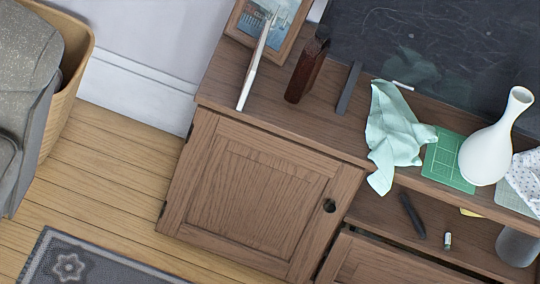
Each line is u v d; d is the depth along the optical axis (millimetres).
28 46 2821
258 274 3378
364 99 3102
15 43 2810
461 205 2976
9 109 2880
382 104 3085
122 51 3498
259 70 3072
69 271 3214
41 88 2877
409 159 2969
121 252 3307
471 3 2858
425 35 2949
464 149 2961
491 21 2876
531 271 3179
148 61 3499
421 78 3036
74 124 3563
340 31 3004
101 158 3505
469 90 3023
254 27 3097
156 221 3407
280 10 3052
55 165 3445
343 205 3066
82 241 3289
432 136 3046
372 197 3205
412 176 2967
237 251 3274
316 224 3133
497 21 2872
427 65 3005
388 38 2982
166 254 3341
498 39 2904
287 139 2978
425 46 2970
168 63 3485
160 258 3327
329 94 3081
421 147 3041
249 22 3097
